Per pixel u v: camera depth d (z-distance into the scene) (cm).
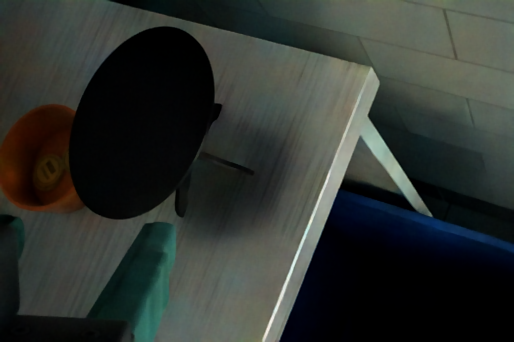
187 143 41.7
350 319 134.2
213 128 51.8
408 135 98.3
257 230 48.5
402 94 81.7
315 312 118.4
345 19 66.7
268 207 48.6
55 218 54.7
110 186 42.8
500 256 79.3
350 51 74.6
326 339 127.0
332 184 48.8
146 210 41.5
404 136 99.6
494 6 52.8
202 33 54.4
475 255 84.7
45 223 54.9
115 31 57.4
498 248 75.6
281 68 51.1
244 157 50.3
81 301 52.0
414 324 123.0
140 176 42.2
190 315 48.6
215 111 51.3
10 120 58.9
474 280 104.1
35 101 58.5
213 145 51.5
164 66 43.7
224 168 50.6
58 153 55.9
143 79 44.0
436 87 74.9
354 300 134.6
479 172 102.7
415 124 91.6
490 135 83.7
